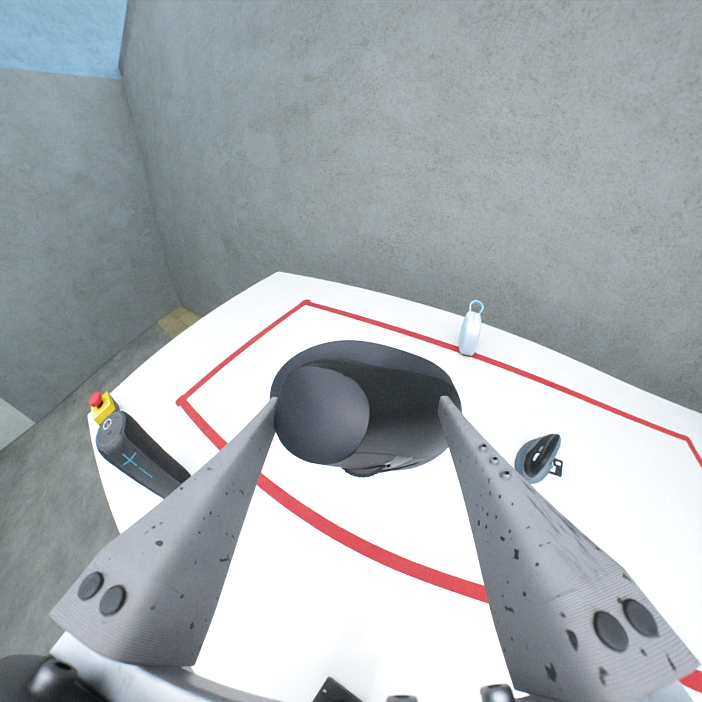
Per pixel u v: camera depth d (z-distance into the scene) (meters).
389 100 0.450
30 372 1.037
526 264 0.557
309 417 0.077
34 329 1.025
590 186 0.304
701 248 0.188
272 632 0.146
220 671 0.102
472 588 0.174
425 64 0.324
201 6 0.346
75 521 0.624
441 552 0.225
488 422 0.377
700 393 0.278
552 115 0.262
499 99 0.305
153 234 1.918
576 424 0.326
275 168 0.822
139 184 1.486
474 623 0.138
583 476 0.245
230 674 0.102
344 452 0.070
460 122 0.405
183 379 0.501
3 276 0.726
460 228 0.625
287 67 0.466
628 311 0.379
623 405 0.321
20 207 0.688
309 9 0.297
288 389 0.089
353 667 0.117
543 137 0.308
